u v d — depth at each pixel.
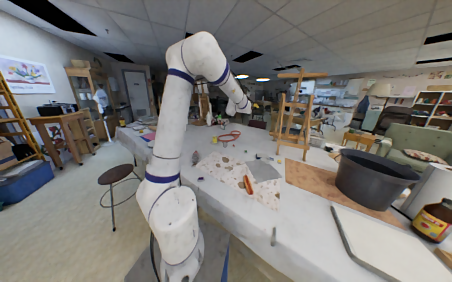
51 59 1.967
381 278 0.339
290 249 0.414
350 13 1.352
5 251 0.839
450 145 1.520
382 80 4.085
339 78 5.242
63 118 1.654
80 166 1.879
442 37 1.710
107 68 3.749
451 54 2.285
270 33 1.949
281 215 0.534
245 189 0.682
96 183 1.550
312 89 6.149
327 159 1.019
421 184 0.494
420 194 0.494
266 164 0.931
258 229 0.483
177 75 0.425
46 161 1.543
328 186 0.706
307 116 1.020
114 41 2.351
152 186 0.406
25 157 1.378
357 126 4.629
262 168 0.879
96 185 1.517
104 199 1.325
